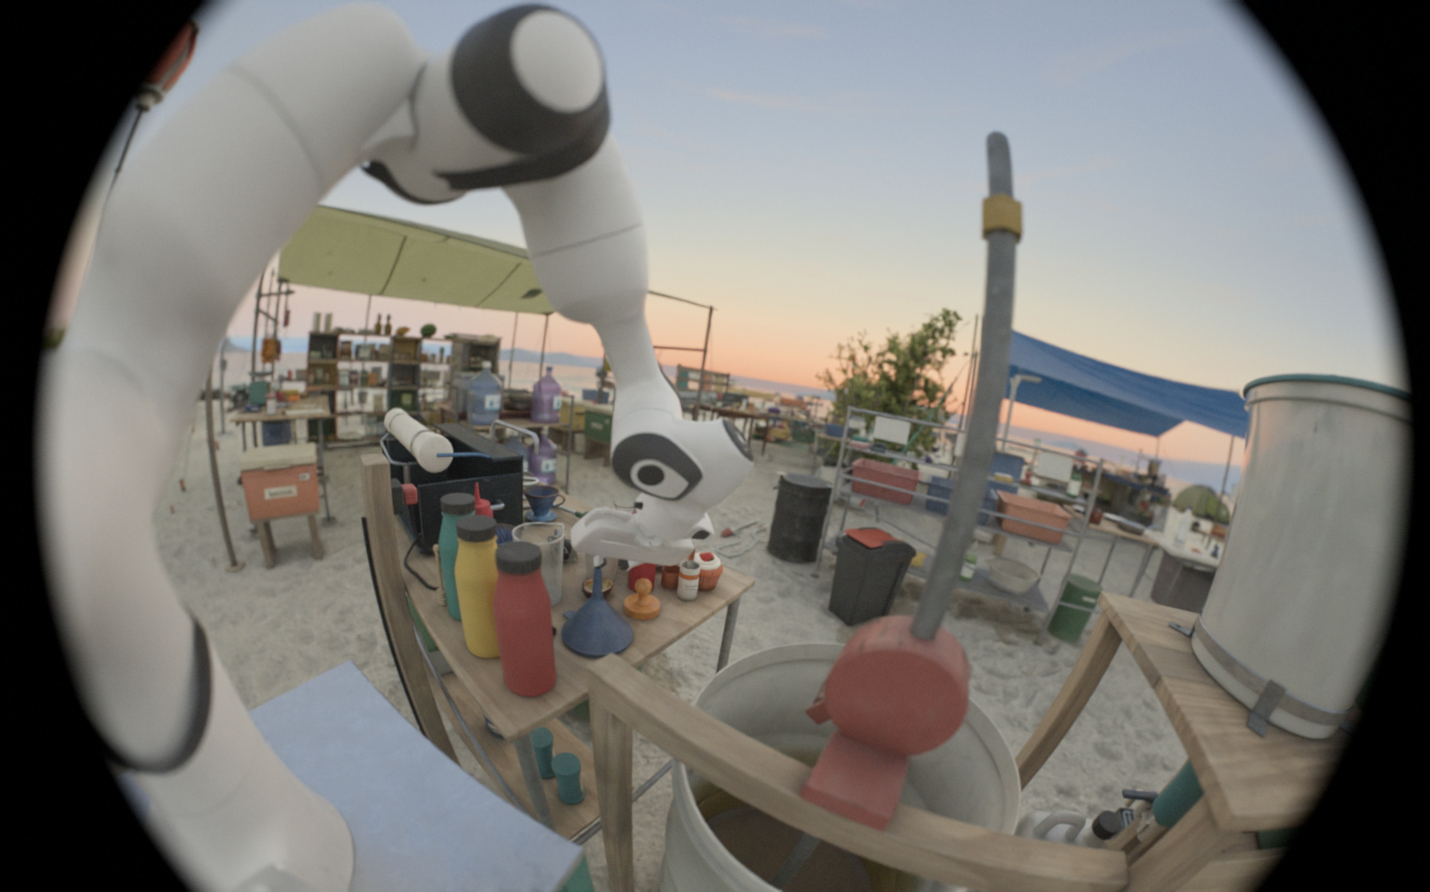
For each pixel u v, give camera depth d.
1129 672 1.276
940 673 0.247
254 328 1.624
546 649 0.405
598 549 0.540
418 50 0.107
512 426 0.740
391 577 0.492
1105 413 5.562
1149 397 3.270
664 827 0.755
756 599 2.126
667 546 0.583
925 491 5.777
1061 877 0.113
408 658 0.520
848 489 2.447
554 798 0.573
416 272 3.308
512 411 3.133
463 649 0.442
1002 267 0.218
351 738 0.216
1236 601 0.155
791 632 1.833
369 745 0.220
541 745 0.598
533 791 0.386
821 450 7.830
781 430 7.924
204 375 0.088
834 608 2.036
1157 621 0.283
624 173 0.266
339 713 0.234
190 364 0.075
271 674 0.667
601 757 0.398
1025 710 1.195
